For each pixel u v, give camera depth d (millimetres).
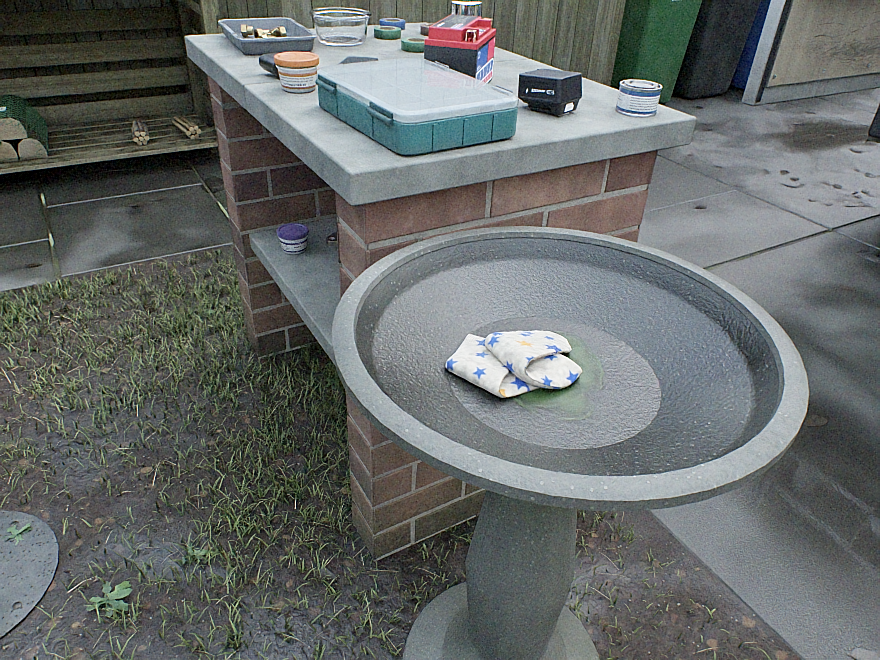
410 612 1183
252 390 1670
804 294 2202
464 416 658
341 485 1426
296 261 1476
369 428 1072
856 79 2217
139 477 1412
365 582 1230
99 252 2256
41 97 3071
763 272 2321
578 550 1309
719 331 751
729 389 675
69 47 2916
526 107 1049
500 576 844
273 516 1349
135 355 1752
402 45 1368
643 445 628
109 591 1185
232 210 1585
